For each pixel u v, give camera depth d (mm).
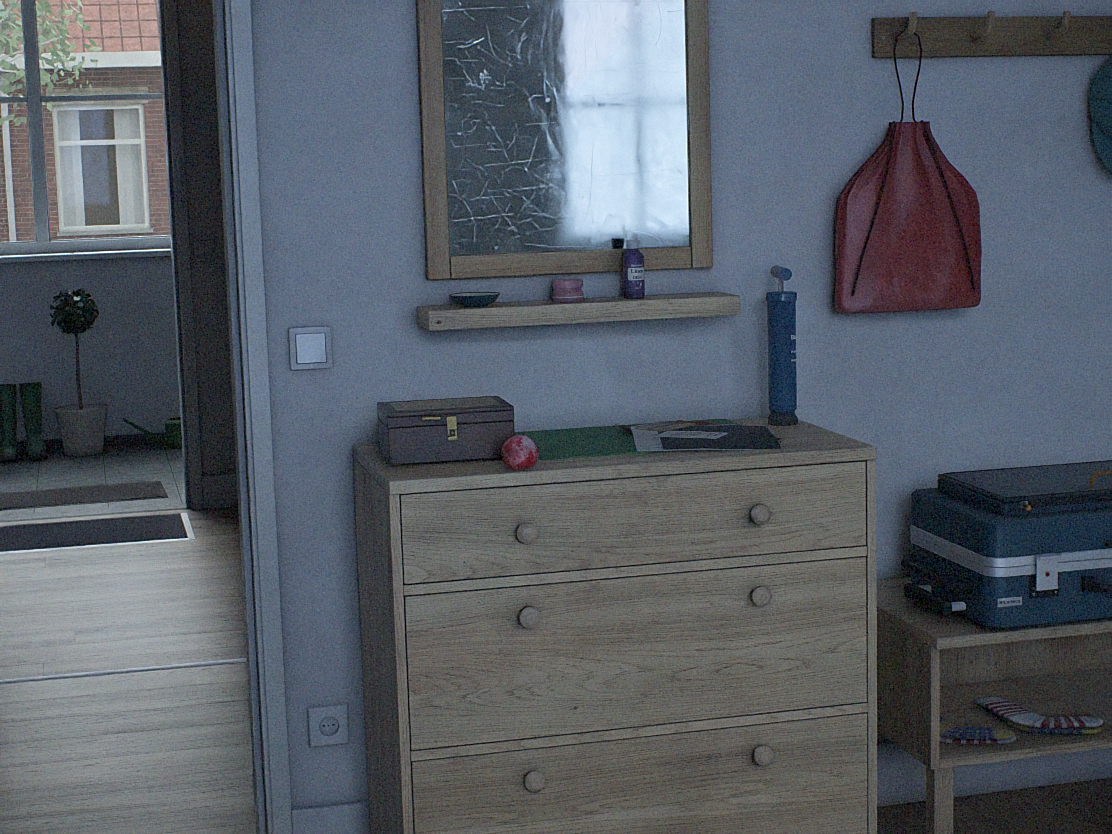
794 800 3510
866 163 3796
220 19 3544
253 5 3525
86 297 9219
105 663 5384
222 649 5505
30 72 9296
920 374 3958
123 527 7350
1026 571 3502
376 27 3587
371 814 3729
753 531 3420
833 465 3442
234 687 5105
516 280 3717
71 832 4028
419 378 3695
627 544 3364
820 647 3483
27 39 9273
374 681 3566
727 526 3406
